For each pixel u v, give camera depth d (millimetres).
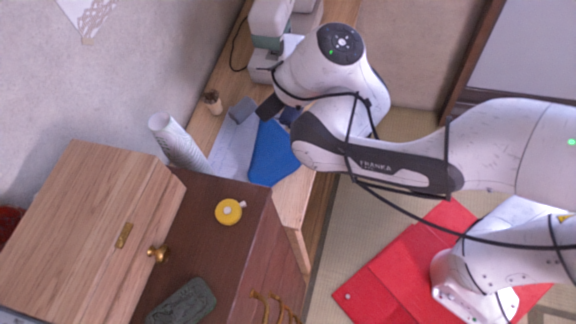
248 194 687
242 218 666
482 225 697
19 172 685
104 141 883
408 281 1006
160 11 994
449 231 466
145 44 960
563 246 403
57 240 547
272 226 768
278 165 1025
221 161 1151
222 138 1192
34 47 668
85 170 601
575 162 351
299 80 568
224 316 590
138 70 953
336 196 1794
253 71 1224
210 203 688
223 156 1159
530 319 1449
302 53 533
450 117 442
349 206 1761
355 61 508
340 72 515
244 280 628
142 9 924
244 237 649
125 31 882
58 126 749
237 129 1201
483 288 651
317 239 1709
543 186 376
